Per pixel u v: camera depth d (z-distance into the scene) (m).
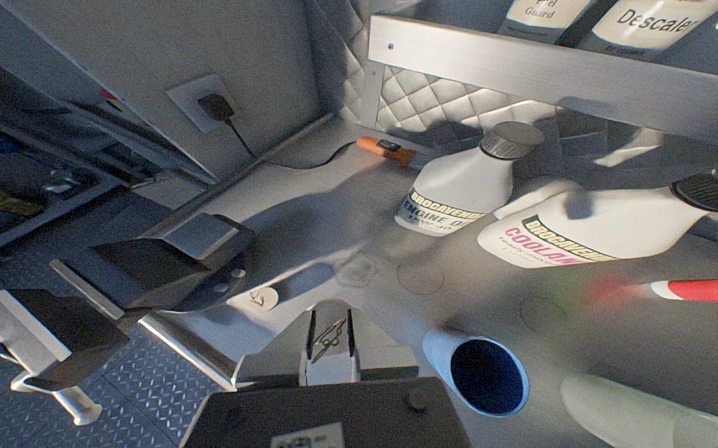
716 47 0.200
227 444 0.056
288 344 0.094
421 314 0.295
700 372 0.266
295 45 0.382
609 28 0.177
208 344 0.269
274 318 0.287
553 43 0.207
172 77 0.273
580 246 0.227
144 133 0.554
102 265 0.198
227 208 0.385
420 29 0.204
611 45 0.180
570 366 0.266
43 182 1.285
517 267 0.337
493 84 0.215
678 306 0.310
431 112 0.415
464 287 0.317
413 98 0.407
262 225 0.367
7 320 0.171
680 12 0.152
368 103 0.466
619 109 0.187
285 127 0.493
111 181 1.318
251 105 0.388
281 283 0.313
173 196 1.166
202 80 0.295
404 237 0.362
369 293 0.309
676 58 0.216
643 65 0.160
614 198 0.193
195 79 0.291
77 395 0.198
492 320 0.293
